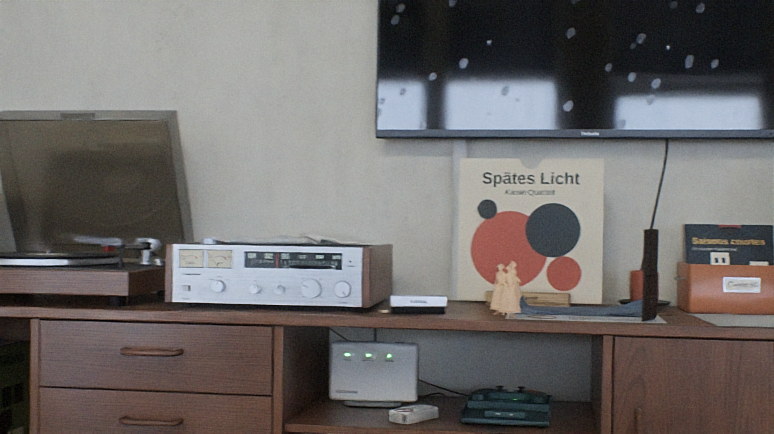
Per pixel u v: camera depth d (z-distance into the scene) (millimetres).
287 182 2500
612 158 2383
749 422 1861
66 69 2584
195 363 2018
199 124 2533
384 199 2465
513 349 2421
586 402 2291
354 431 1991
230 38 2519
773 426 1855
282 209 2503
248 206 2516
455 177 2408
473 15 2344
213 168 2528
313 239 2209
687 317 2029
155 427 2031
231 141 2521
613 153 2383
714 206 2350
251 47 2511
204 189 2532
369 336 2473
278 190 2504
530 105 2326
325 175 2486
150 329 2031
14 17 2604
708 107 2267
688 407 1877
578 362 2399
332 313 2013
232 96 2519
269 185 2507
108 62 2567
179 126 2540
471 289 2292
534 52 2324
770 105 2248
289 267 2059
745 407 1862
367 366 2209
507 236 2282
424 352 2453
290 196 2499
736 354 1864
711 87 2266
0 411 2341
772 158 2330
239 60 2516
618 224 2382
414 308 2025
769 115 2248
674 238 2364
